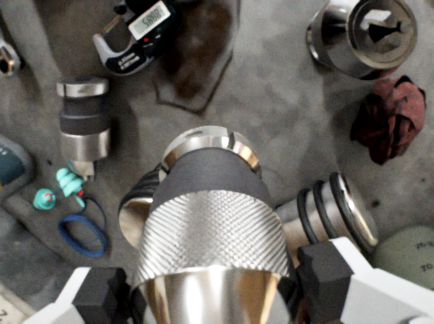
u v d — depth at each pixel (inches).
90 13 7.83
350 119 7.79
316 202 7.19
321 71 7.32
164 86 8.69
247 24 7.14
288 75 7.63
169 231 2.58
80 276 2.49
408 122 5.92
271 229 2.78
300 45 7.10
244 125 8.76
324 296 2.15
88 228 13.52
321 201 7.13
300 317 13.18
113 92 9.20
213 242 2.33
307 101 7.88
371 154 7.14
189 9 7.21
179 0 7.15
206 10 7.13
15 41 8.92
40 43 8.76
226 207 2.75
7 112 10.96
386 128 6.31
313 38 5.62
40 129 10.93
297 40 7.05
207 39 7.58
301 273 2.73
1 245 13.64
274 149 8.93
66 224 13.94
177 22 7.16
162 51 8.05
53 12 8.01
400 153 6.78
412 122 5.85
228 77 8.09
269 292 2.08
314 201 7.33
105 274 2.51
